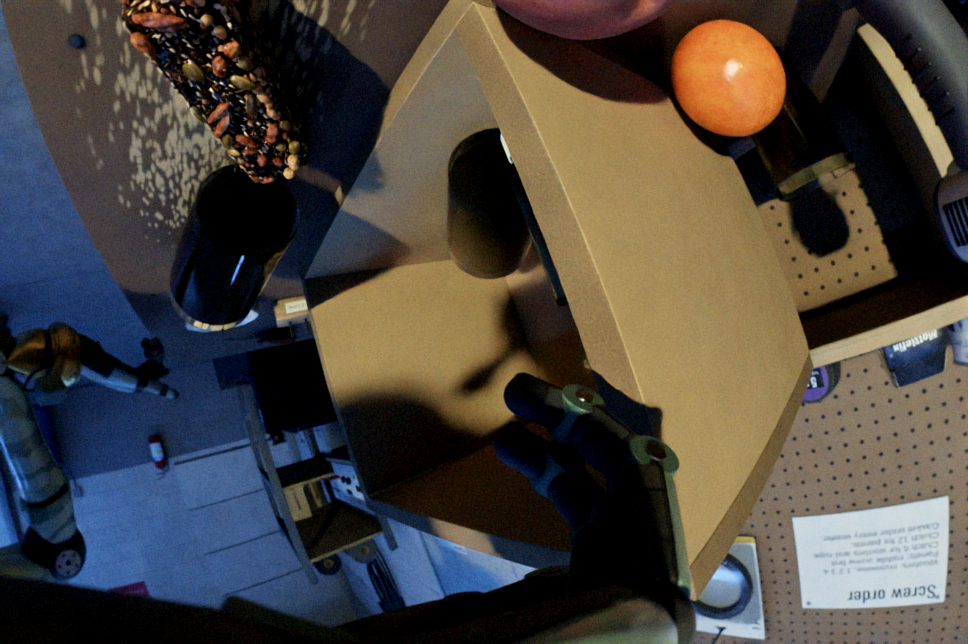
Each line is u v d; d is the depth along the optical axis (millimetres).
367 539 1591
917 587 279
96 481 2954
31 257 1125
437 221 370
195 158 186
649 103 214
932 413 302
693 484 117
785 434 186
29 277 1224
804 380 241
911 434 325
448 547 1446
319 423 939
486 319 506
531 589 77
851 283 388
